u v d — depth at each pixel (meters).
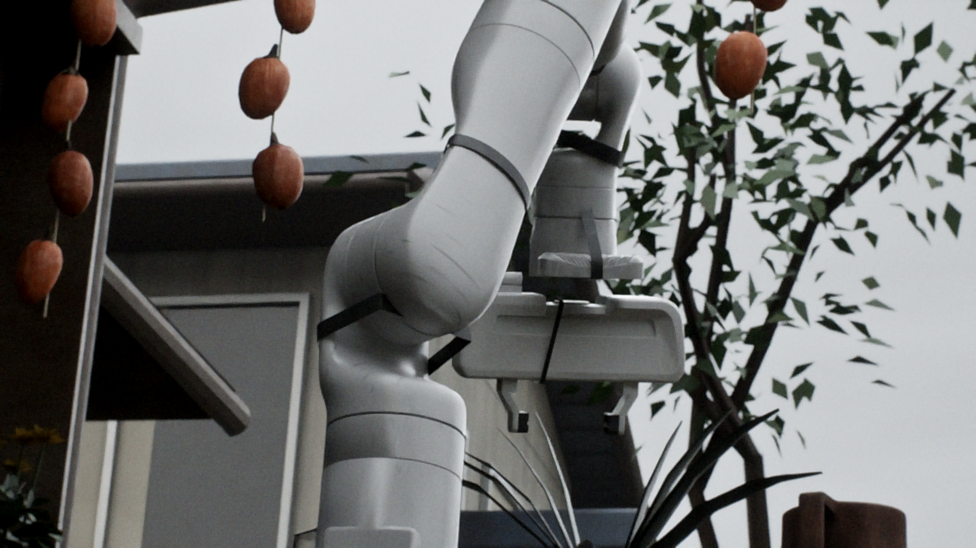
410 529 1.748
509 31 1.930
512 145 1.882
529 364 2.356
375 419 1.781
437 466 1.781
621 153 2.360
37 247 3.015
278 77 3.025
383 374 1.796
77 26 3.123
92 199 3.619
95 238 3.602
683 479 2.665
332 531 1.758
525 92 1.905
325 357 1.830
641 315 2.375
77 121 3.669
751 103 2.906
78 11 3.124
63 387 3.525
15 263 3.609
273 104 3.023
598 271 2.307
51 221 3.621
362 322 1.844
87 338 3.771
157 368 6.717
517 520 2.695
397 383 1.789
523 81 1.908
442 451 1.786
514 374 2.353
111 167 3.869
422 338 1.845
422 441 1.779
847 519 2.338
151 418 7.088
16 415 3.526
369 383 1.792
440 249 1.810
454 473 1.794
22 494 2.815
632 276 2.316
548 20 1.940
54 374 3.535
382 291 1.821
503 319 2.352
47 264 3.008
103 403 6.997
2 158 3.674
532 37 1.928
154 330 6.408
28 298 3.005
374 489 1.763
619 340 2.373
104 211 3.842
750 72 2.896
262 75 3.023
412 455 1.773
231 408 6.918
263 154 2.997
